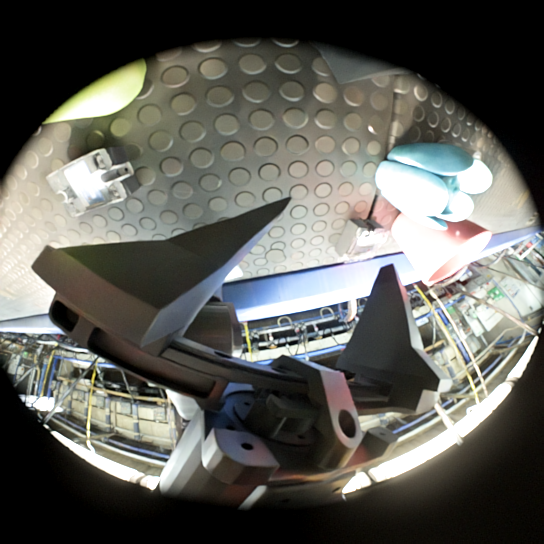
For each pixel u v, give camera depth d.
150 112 0.055
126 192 0.088
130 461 0.896
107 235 0.130
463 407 0.956
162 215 0.130
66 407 1.298
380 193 0.140
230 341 0.093
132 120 0.055
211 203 0.131
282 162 0.108
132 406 1.564
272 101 0.064
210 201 0.130
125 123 0.055
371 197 0.144
